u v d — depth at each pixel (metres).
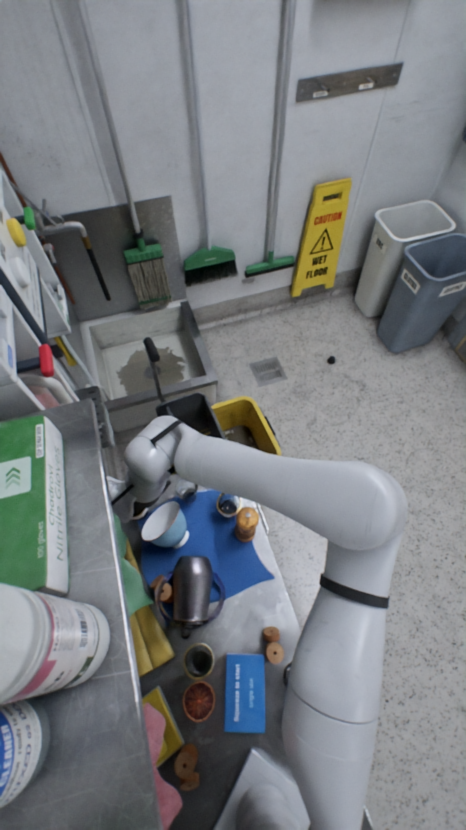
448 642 1.542
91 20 1.196
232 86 1.447
